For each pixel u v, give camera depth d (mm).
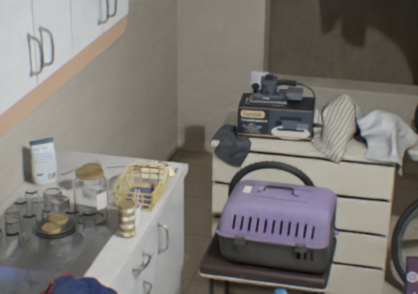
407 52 5956
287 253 3771
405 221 4509
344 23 5985
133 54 5196
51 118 4097
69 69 3258
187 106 6283
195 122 6316
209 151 6373
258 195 3814
